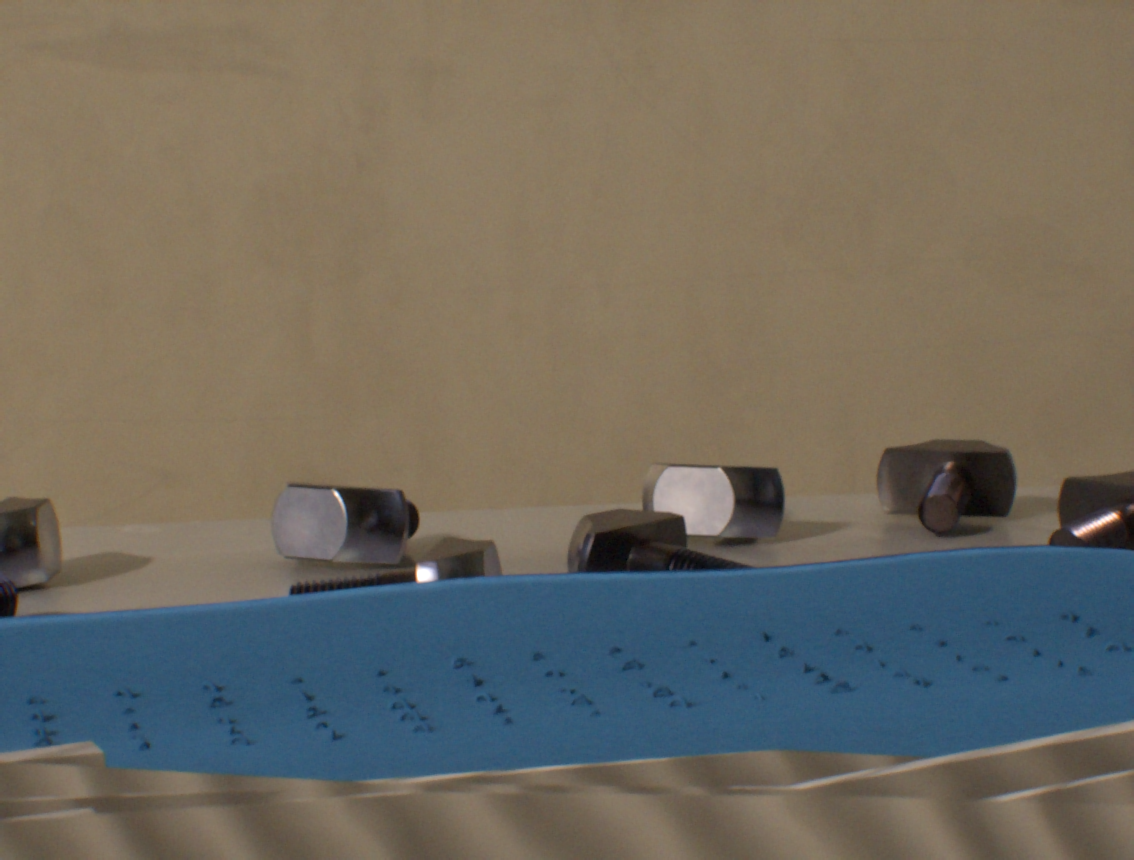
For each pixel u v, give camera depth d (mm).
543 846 152
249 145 703
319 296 711
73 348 700
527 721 326
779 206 733
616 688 347
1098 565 408
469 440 723
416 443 720
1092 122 747
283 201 706
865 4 731
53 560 507
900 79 735
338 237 710
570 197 721
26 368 698
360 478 718
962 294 746
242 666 355
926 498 546
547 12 714
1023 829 157
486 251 718
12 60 689
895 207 739
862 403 744
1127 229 753
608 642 368
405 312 716
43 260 696
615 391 729
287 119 704
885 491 570
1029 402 753
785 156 731
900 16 733
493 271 719
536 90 716
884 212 739
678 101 724
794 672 355
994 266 747
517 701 340
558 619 379
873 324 742
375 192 710
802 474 743
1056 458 757
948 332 746
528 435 726
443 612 383
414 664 357
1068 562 410
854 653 364
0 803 173
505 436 725
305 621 379
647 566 473
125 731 326
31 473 701
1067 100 745
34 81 690
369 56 706
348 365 714
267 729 325
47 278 696
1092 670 352
